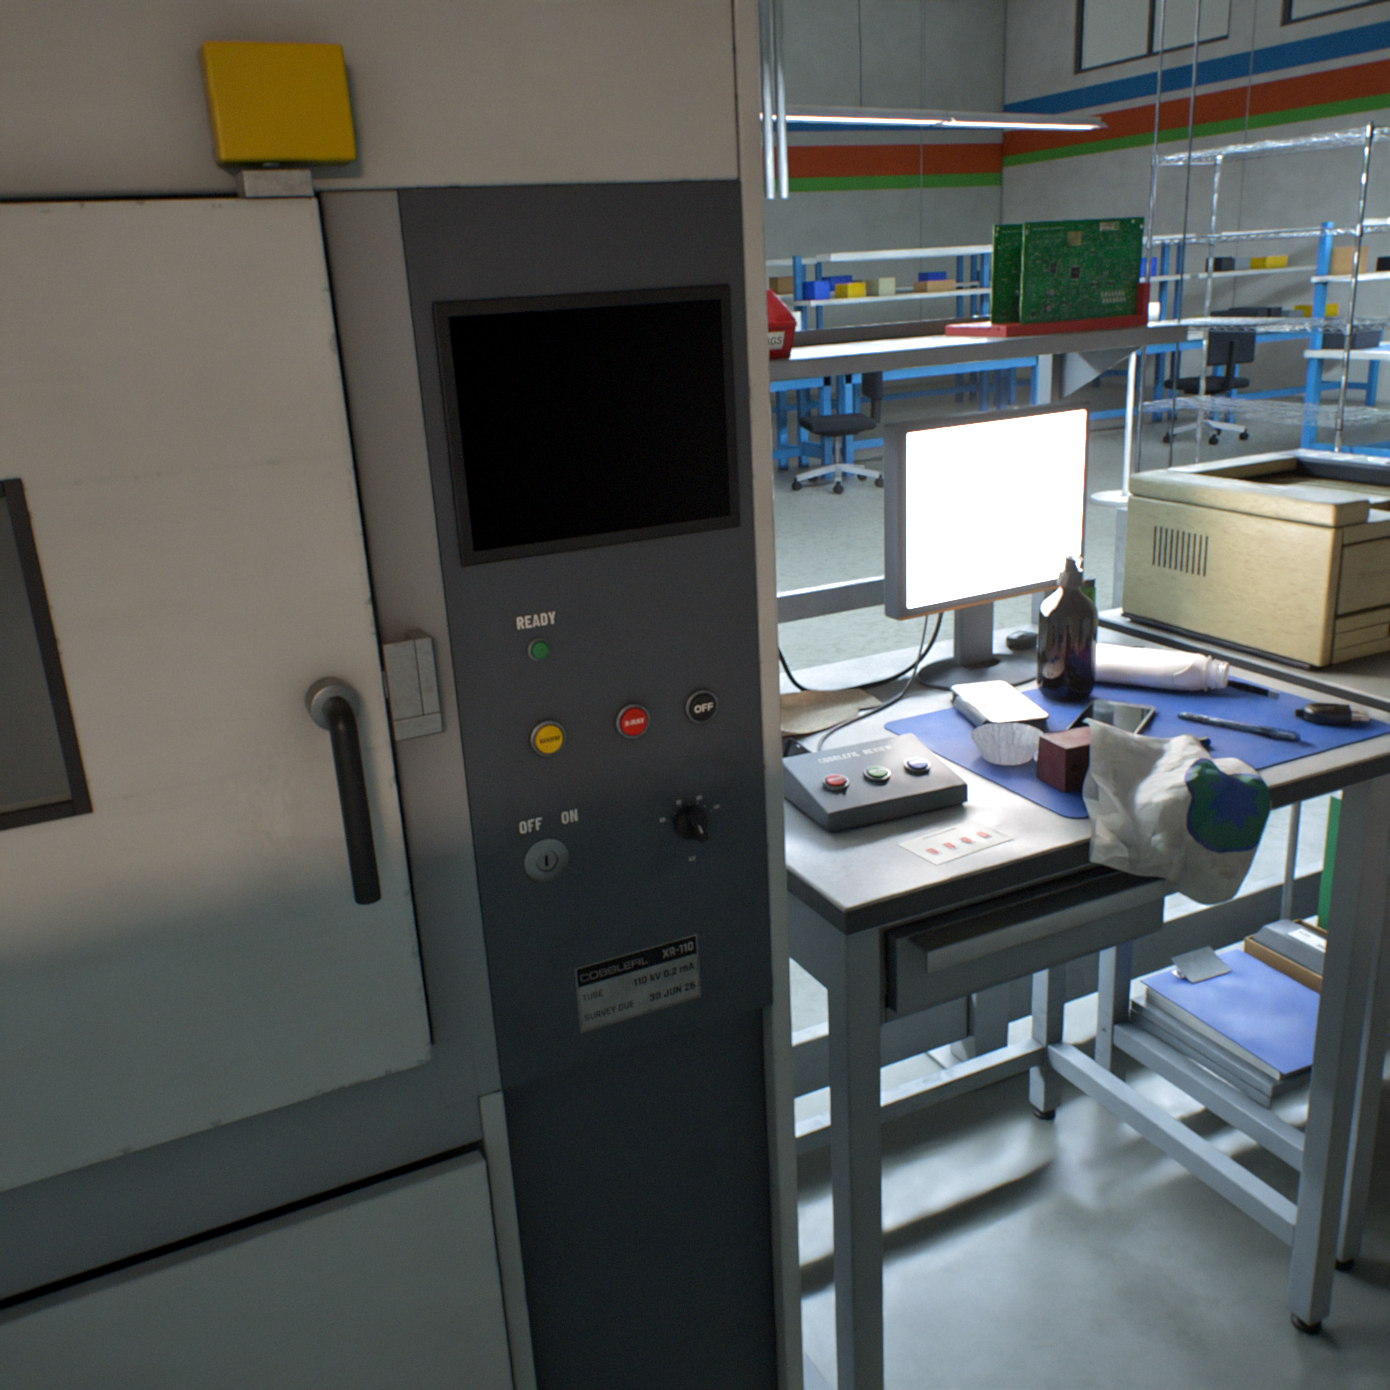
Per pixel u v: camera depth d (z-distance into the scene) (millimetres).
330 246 823
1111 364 1828
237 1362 978
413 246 845
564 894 1020
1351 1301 1862
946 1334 1843
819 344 1730
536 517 925
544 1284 1136
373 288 841
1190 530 1884
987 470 1698
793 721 1663
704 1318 1229
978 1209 2081
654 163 901
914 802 1360
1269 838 3317
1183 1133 1987
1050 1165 2172
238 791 855
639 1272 1180
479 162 850
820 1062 2268
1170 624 1954
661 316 927
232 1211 966
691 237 926
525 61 846
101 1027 856
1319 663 1726
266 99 759
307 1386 1010
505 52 839
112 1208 925
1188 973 2281
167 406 777
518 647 949
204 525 803
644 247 913
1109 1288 1908
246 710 843
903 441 1621
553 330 895
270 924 888
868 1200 1356
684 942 1082
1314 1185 1742
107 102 751
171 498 791
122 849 832
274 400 802
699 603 1006
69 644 787
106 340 754
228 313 778
